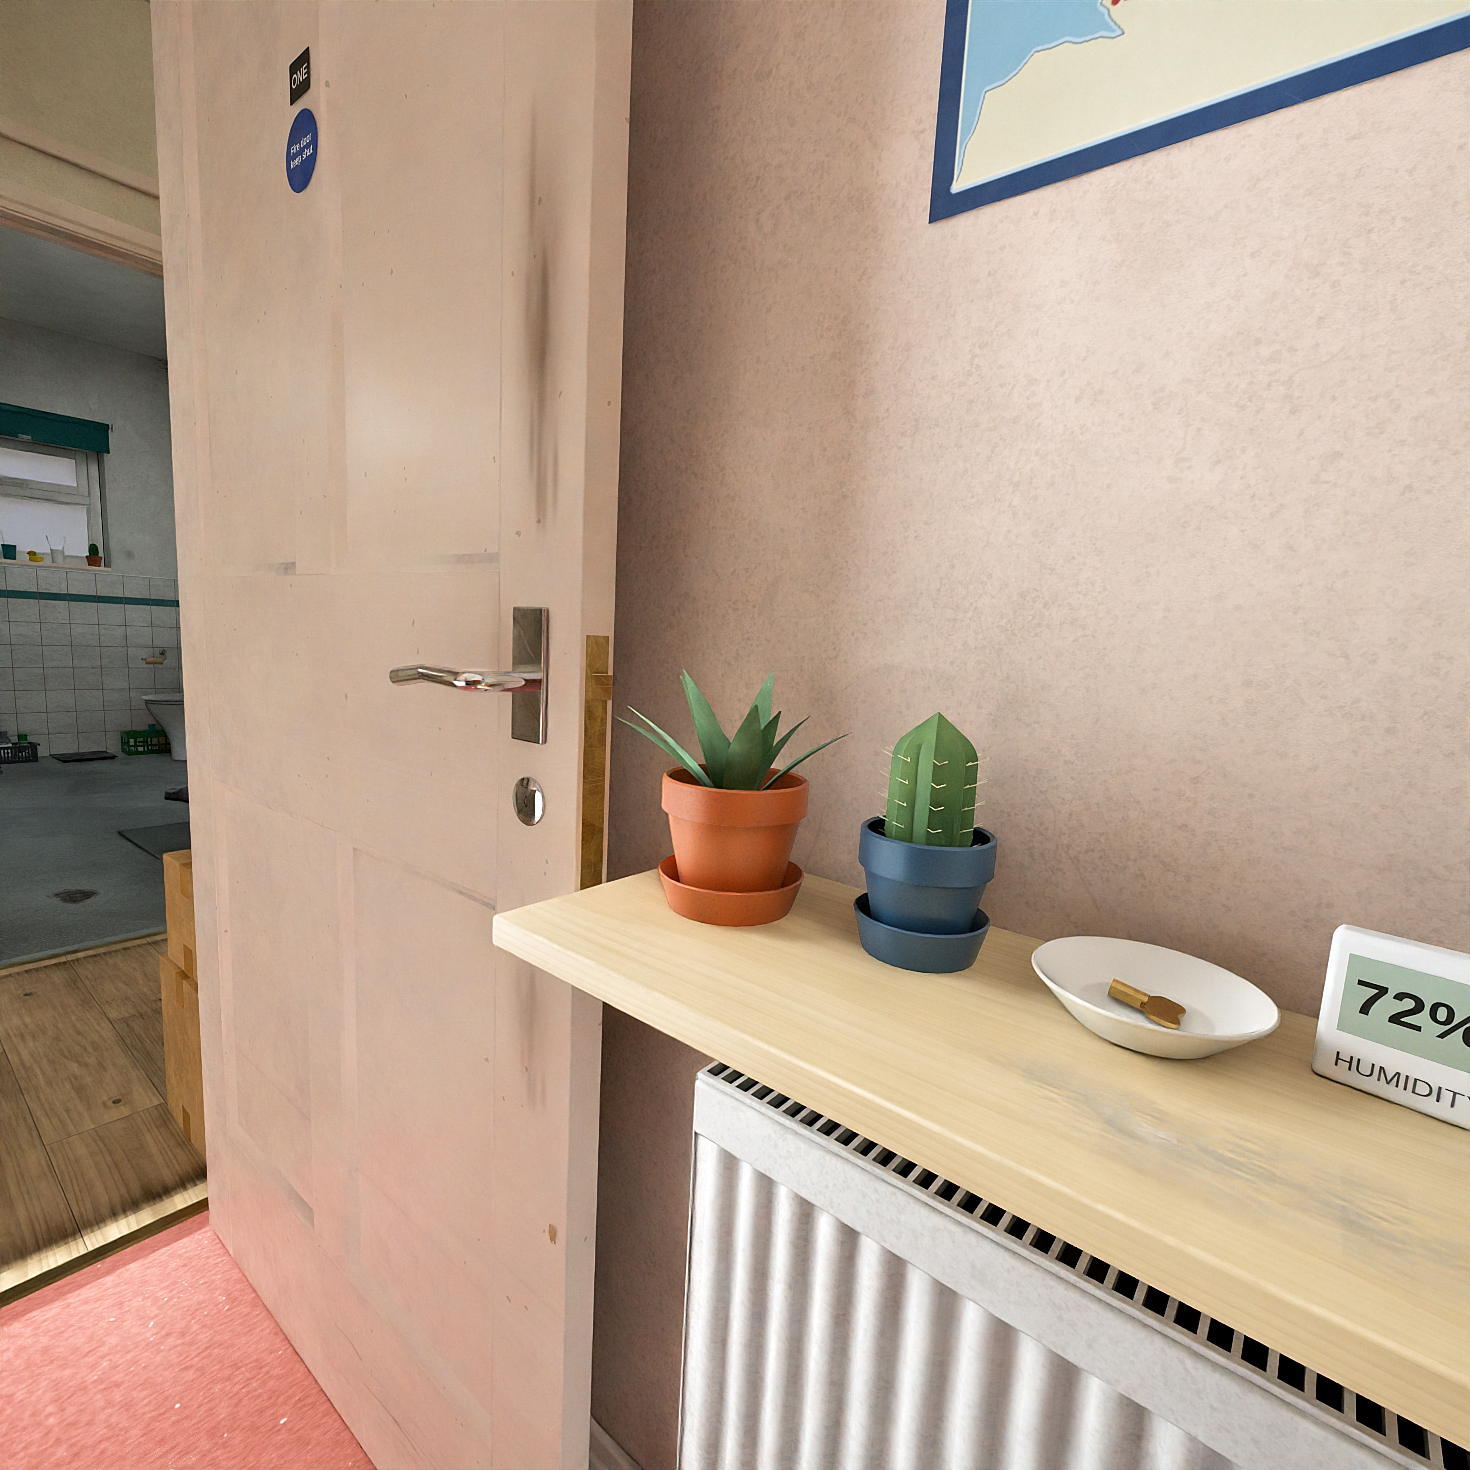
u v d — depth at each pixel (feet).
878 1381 1.547
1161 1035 1.070
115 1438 3.089
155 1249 4.009
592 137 1.703
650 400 2.196
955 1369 1.449
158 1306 3.683
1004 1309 1.355
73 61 6.458
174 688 18.350
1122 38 1.371
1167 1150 0.924
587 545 1.838
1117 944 1.385
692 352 2.081
